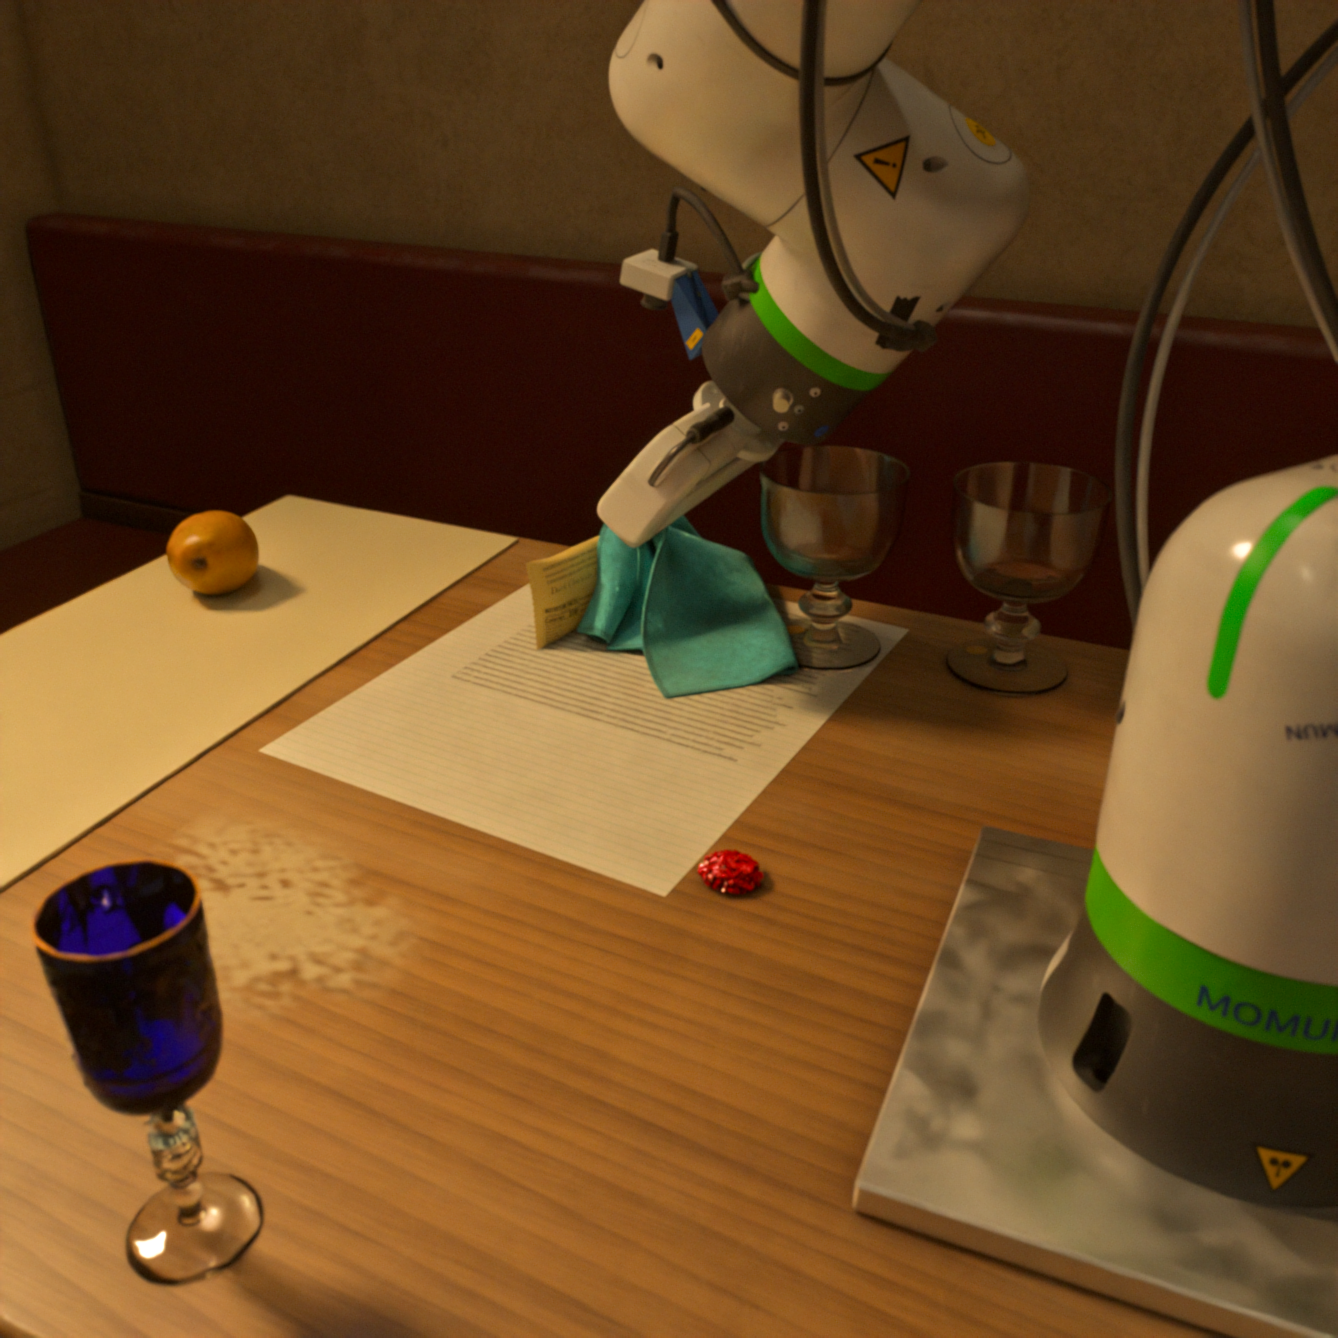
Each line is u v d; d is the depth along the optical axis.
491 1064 0.554
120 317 1.735
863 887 0.662
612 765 0.765
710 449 0.772
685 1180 0.500
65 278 1.747
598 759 0.771
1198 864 0.443
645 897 0.655
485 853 0.688
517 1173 0.503
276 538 1.069
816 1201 0.492
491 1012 0.582
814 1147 0.515
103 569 1.742
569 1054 0.559
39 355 1.825
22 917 0.640
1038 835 0.703
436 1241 0.476
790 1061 0.556
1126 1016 0.503
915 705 0.829
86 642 0.900
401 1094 0.539
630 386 1.453
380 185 1.573
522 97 1.448
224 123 1.630
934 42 1.247
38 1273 0.464
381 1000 0.588
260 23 1.548
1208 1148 0.473
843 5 0.556
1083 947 0.520
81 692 0.837
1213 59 1.157
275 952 0.617
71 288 1.750
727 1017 0.579
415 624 0.933
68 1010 0.402
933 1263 0.468
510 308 1.476
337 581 0.993
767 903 0.651
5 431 1.799
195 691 0.838
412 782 0.748
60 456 1.892
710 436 0.770
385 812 0.722
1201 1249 0.455
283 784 0.747
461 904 0.650
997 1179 0.482
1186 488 1.245
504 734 0.796
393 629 0.925
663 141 0.663
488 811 0.722
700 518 1.487
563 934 0.629
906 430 1.339
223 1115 0.529
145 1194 0.494
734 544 1.483
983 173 0.672
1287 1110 0.461
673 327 1.401
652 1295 0.456
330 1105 0.533
